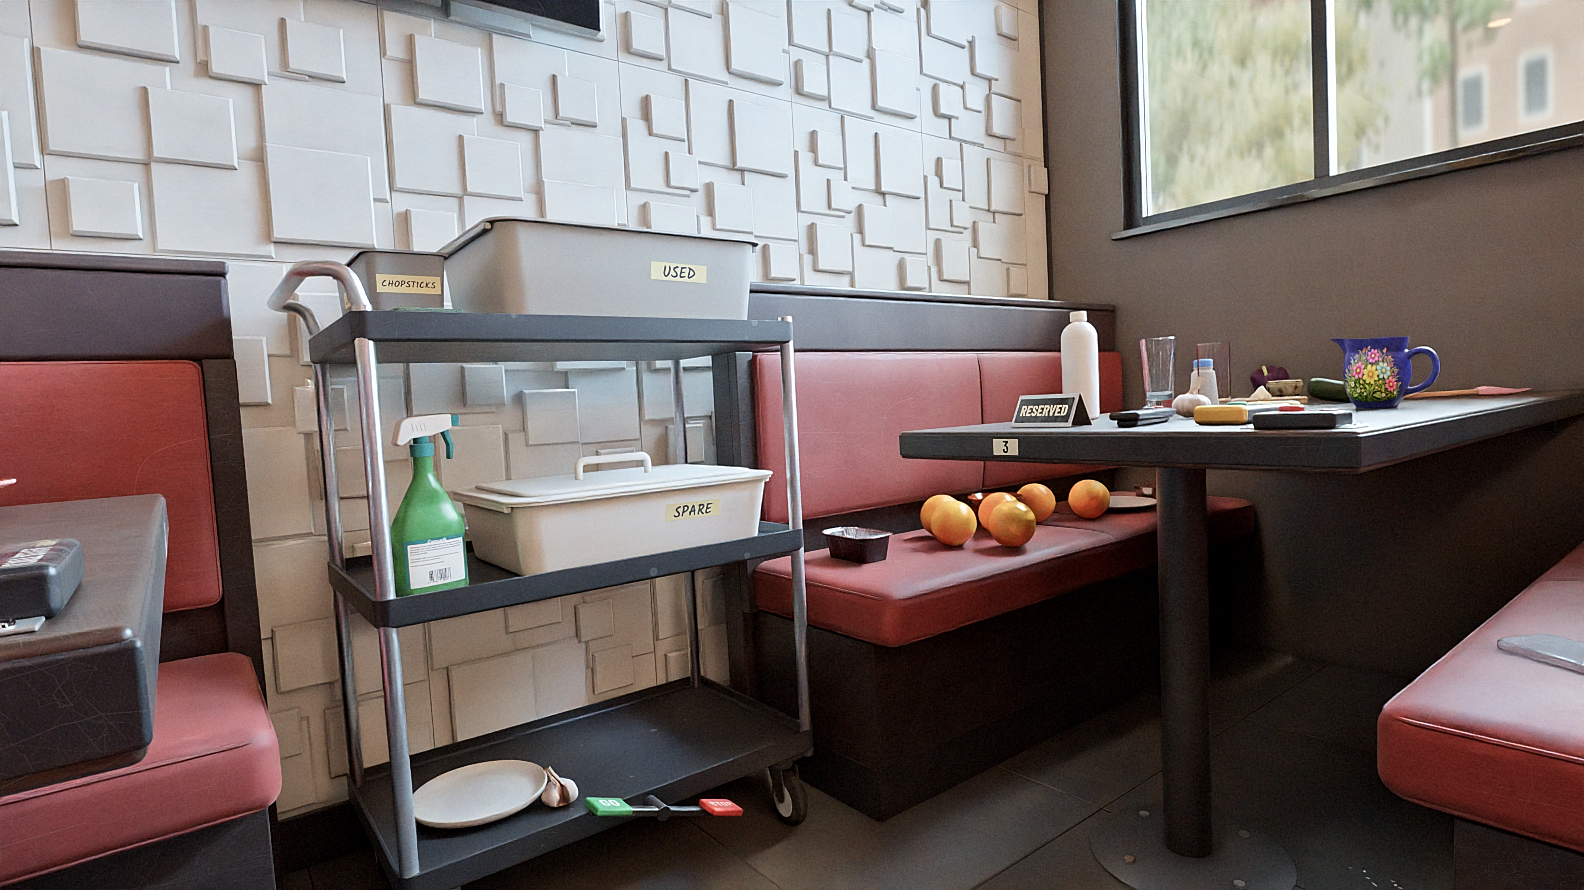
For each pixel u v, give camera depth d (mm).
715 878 1366
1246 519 2305
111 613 278
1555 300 1813
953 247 2519
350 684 1430
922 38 2436
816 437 1837
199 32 1357
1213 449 988
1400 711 843
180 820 892
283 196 1426
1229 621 2400
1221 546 2363
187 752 902
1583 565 1351
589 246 1309
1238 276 2351
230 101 1380
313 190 1454
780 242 2130
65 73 1252
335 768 1490
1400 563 2088
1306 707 1943
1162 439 1038
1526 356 1860
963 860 1382
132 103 1303
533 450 1722
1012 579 1643
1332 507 2203
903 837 1464
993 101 2629
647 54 1869
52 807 825
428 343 1135
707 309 1459
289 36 1429
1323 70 2179
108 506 709
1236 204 2382
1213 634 2337
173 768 888
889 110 2346
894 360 1994
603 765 1482
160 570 487
